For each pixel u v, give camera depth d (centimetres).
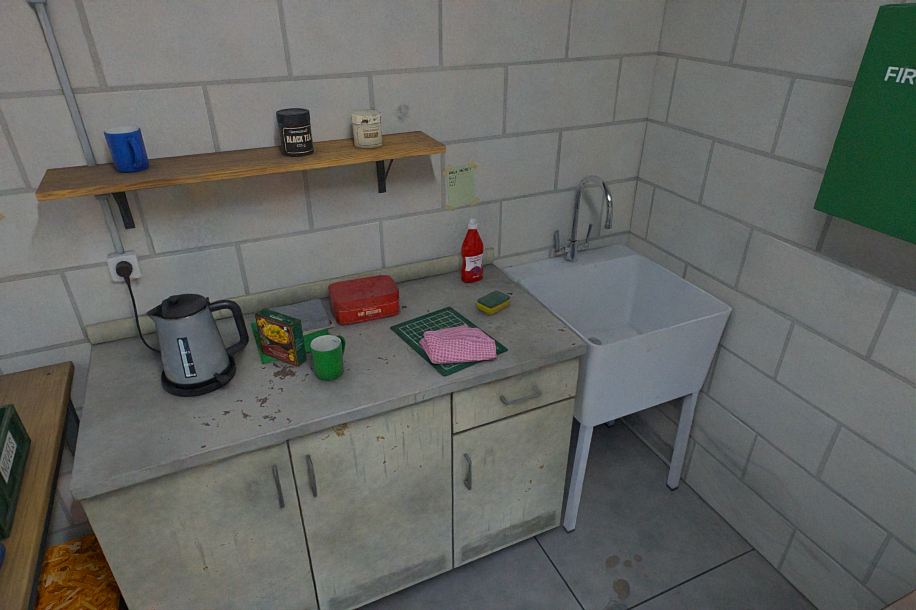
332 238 187.9
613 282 232.5
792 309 179.1
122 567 139.8
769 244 181.7
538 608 194.5
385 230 194.4
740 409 206.3
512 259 222.3
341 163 157.3
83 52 140.5
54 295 161.9
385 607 194.9
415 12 167.3
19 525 119.6
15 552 114.2
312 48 160.3
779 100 169.1
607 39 196.6
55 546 190.3
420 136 176.9
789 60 164.0
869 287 157.0
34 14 133.9
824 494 182.9
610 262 227.5
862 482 170.7
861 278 158.4
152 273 169.8
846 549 180.2
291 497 151.8
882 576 171.5
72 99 141.9
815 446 182.1
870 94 132.8
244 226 174.5
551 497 200.3
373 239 194.1
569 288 224.1
